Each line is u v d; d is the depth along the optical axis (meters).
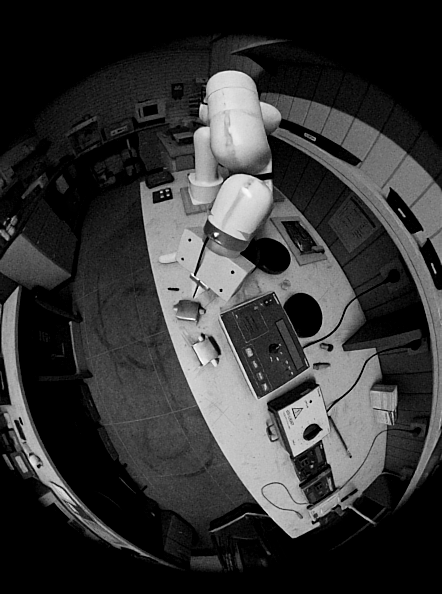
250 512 0.446
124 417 0.843
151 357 1.029
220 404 0.322
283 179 0.551
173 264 0.428
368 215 0.289
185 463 0.761
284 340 0.333
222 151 0.132
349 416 0.310
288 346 0.329
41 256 0.652
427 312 0.106
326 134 0.229
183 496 0.599
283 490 0.217
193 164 0.619
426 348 0.158
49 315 0.817
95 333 1.030
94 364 0.947
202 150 0.315
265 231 0.497
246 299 0.411
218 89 0.066
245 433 0.299
